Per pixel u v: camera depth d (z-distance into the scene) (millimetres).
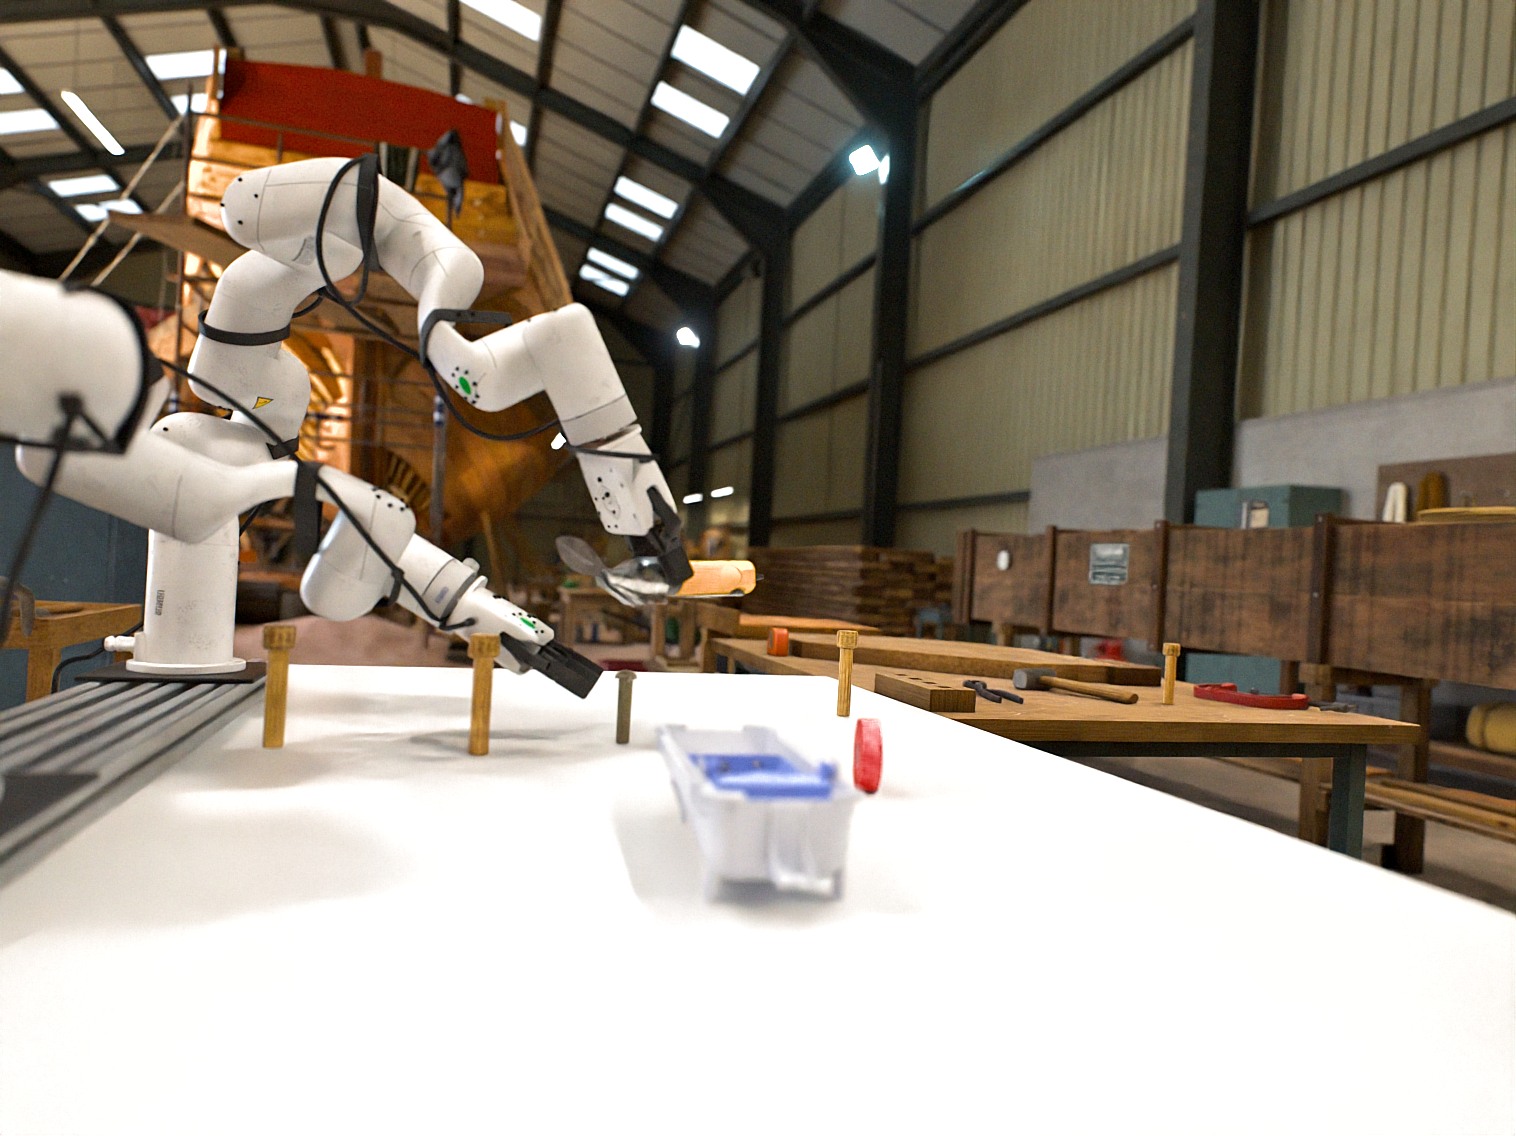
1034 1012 484
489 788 878
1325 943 608
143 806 765
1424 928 649
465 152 9727
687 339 26021
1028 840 804
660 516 1031
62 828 657
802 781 654
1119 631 4766
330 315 8868
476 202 9906
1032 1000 498
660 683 1703
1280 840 856
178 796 799
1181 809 953
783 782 648
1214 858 785
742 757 764
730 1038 440
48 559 3401
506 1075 399
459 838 721
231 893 587
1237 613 4054
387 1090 384
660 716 1339
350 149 9463
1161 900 671
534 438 14947
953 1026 464
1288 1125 397
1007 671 2359
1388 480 6584
